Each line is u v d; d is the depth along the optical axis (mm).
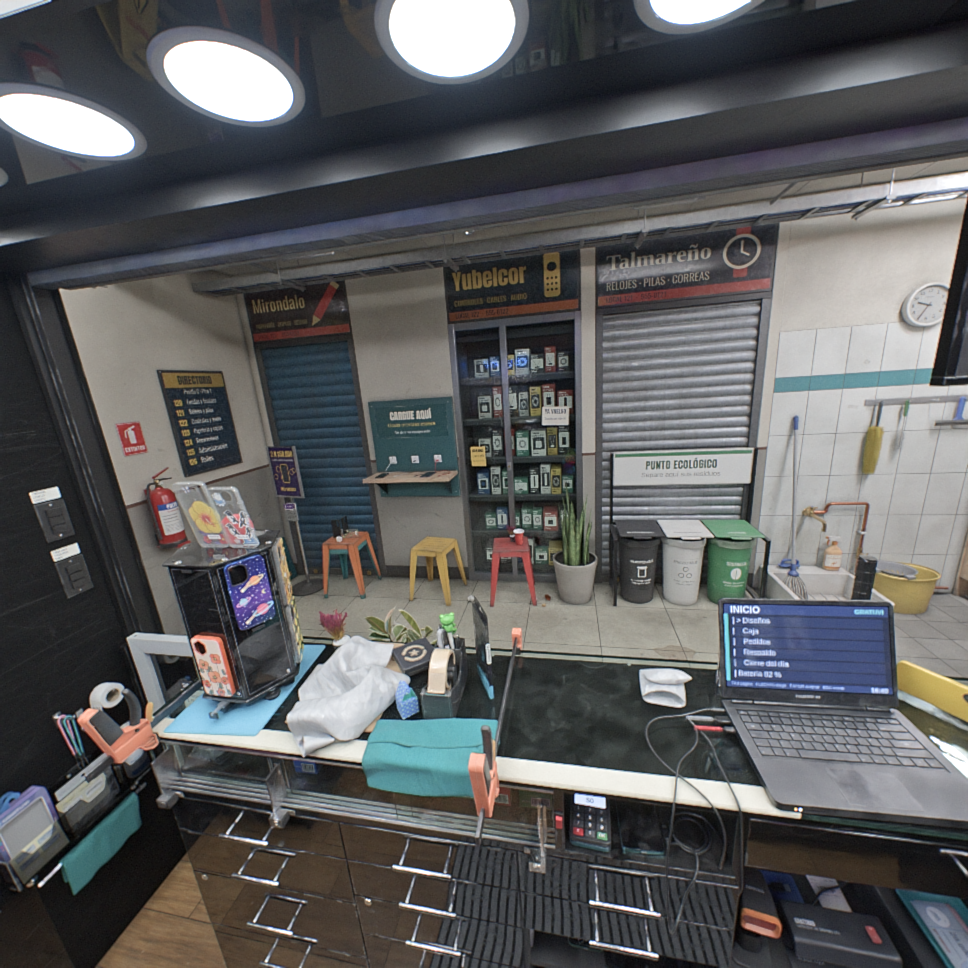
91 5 446
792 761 724
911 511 2864
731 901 737
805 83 599
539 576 3538
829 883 983
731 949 792
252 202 811
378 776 814
